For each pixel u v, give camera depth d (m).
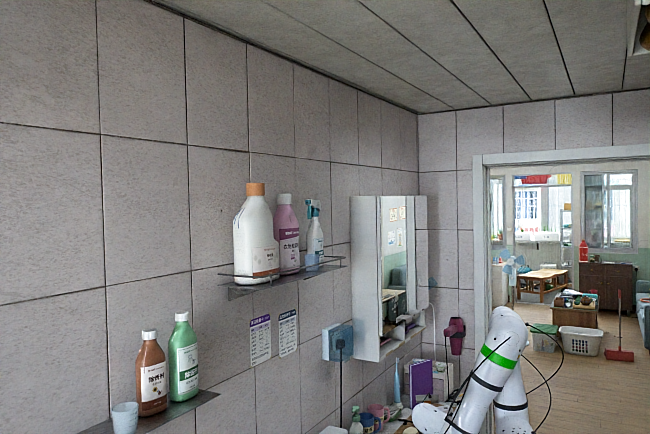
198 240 1.307
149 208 1.168
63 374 0.982
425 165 2.807
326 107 1.906
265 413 1.558
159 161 1.195
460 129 2.699
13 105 0.902
